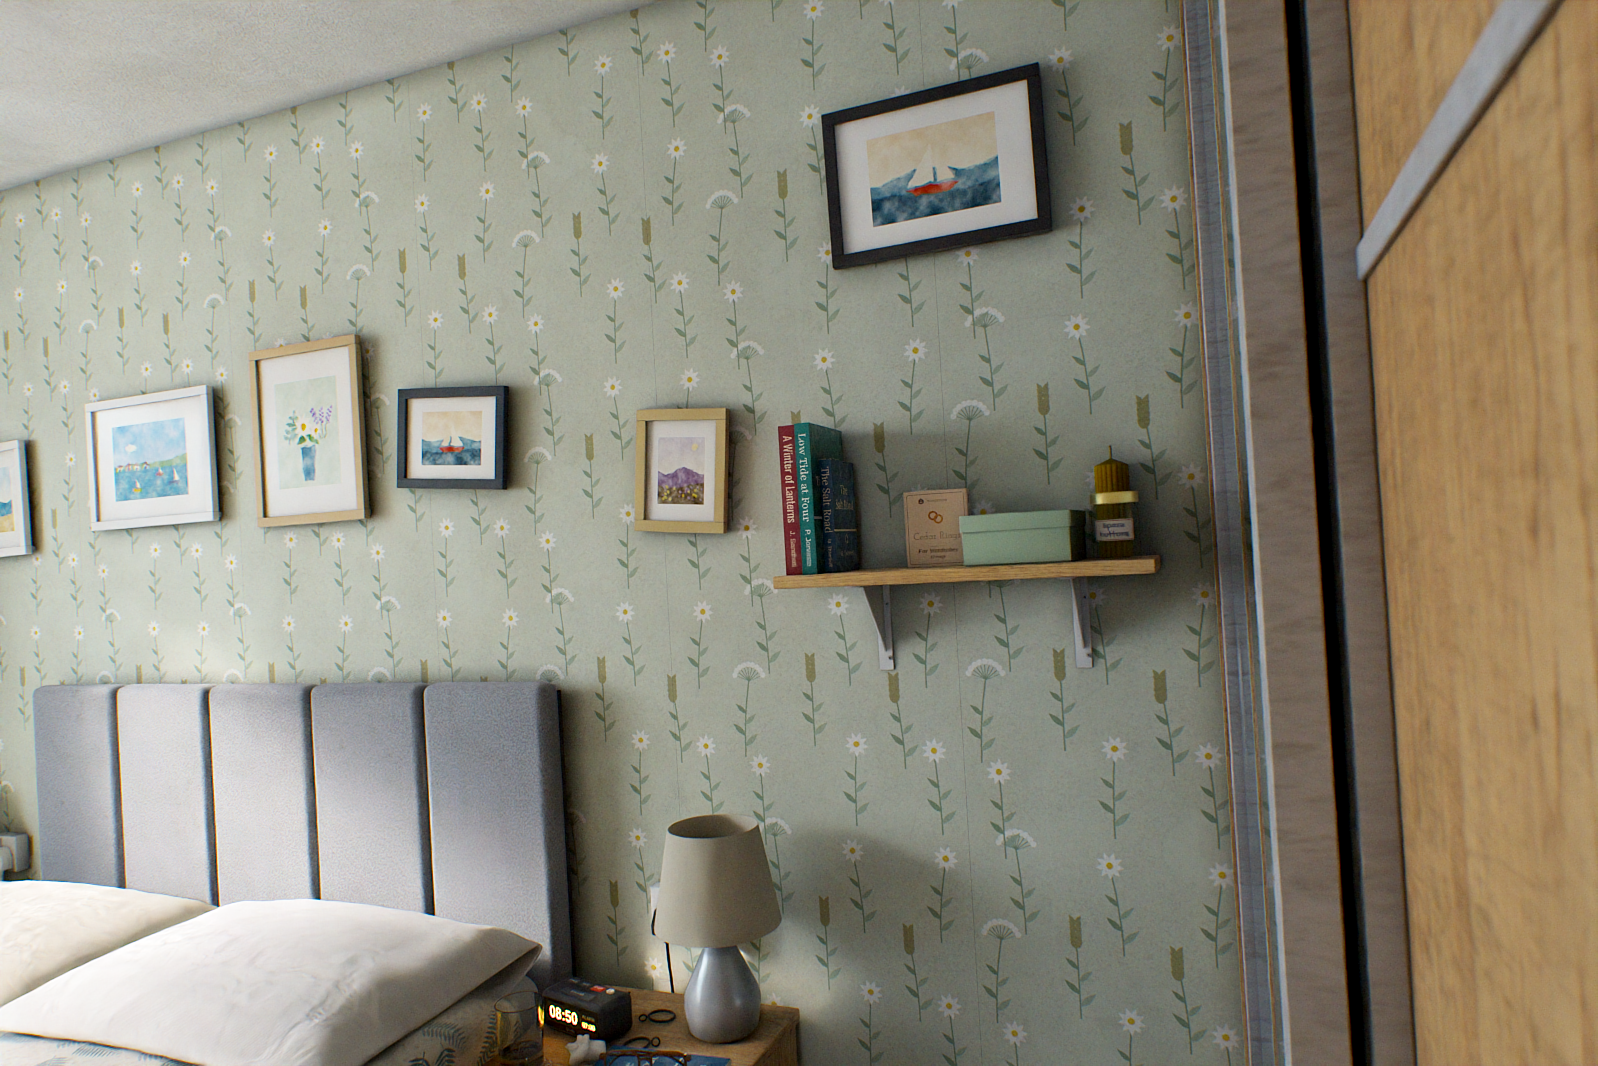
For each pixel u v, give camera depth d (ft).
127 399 7.634
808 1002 5.762
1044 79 5.229
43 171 7.977
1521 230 0.942
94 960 5.548
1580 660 0.862
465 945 5.516
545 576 6.388
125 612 7.810
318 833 6.752
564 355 6.320
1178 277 5.001
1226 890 4.949
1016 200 5.216
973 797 5.403
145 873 7.354
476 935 5.612
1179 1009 5.034
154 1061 4.841
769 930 5.284
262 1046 4.598
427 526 6.728
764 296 5.818
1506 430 1.023
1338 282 1.744
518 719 6.138
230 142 7.352
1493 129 1.004
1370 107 1.605
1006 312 5.313
